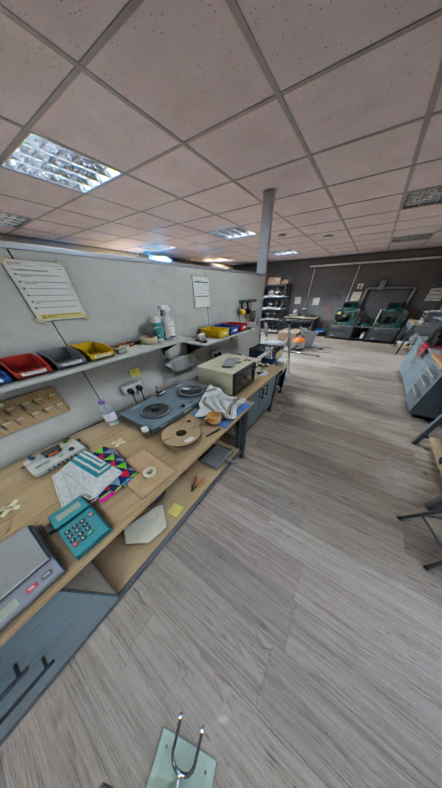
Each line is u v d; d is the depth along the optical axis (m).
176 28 0.669
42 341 0.834
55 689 0.777
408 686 0.769
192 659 0.834
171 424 1.153
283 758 0.655
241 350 2.432
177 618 0.940
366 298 5.610
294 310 6.378
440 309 4.884
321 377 3.464
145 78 0.824
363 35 0.698
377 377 3.420
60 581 0.532
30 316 0.775
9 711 0.552
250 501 1.454
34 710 0.738
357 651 0.845
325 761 0.650
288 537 1.238
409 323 4.495
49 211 2.124
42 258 0.742
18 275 0.705
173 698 0.755
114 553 1.067
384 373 3.574
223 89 0.875
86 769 0.645
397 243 4.022
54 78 0.817
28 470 0.870
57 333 0.865
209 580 1.061
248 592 1.016
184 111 0.979
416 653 0.838
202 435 1.060
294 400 2.764
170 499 1.339
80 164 1.377
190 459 0.910
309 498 1.466
